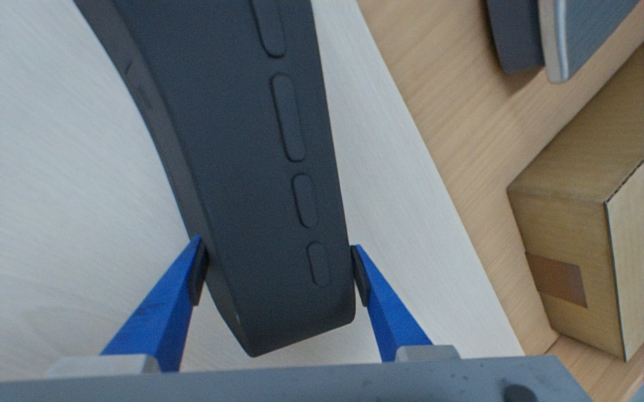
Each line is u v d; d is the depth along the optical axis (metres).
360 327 0.241
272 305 0.124
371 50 0.178
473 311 0.300
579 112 0.278
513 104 0.243
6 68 0.129
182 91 0.089
